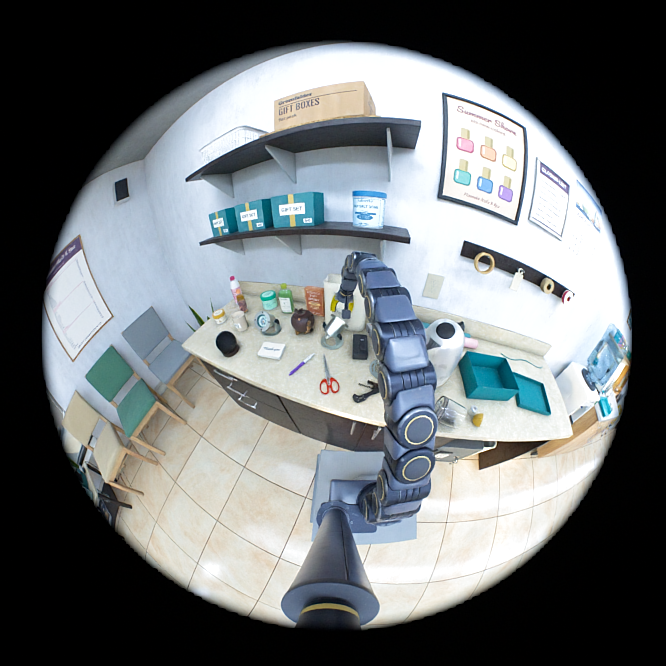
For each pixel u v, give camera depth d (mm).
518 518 405
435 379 182
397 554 534
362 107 210
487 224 455
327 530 126
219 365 663
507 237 443
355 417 530
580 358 478
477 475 862
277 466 1053
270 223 630
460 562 335
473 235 512
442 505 759
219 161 372
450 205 476
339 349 740
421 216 551
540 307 525
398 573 406
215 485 851
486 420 455
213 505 724
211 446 1089
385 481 181
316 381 622
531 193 266
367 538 306
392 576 393
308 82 213
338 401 563
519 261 463
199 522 577
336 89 172
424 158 389
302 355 715
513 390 445
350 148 439
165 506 554
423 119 271
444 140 300
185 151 456
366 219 495
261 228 614
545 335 583
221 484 870
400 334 199
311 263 856
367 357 688
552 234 301
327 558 58
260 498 849
